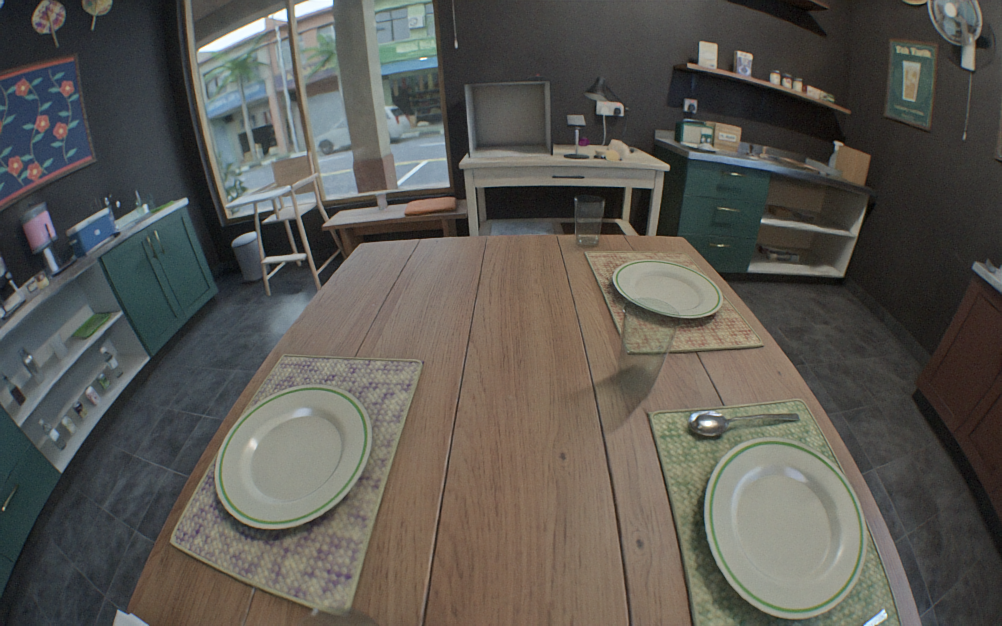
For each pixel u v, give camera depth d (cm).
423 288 70.7
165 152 192.6
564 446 39.0
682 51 167.6
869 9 90.6
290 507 31.0
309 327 61.8
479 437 40.8
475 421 42.9
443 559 28.8
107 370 147.6
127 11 101.4
